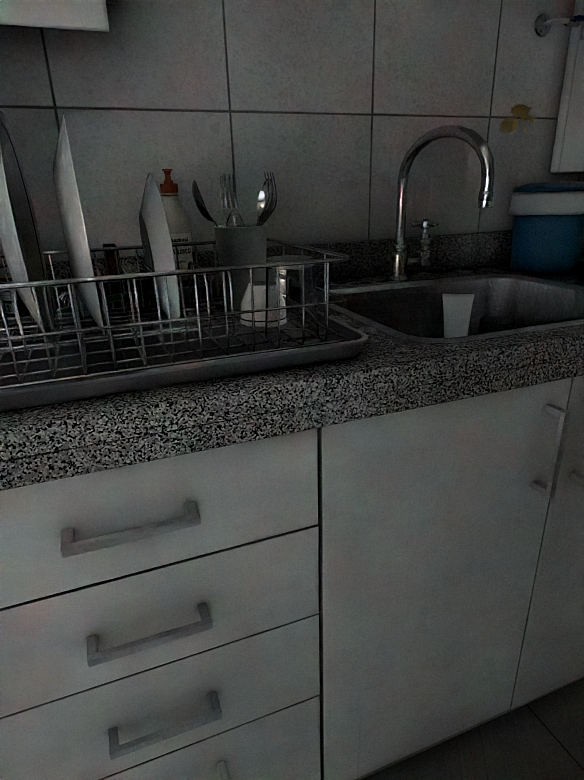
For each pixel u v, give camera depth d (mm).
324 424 574
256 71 948
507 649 912
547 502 810
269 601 667
